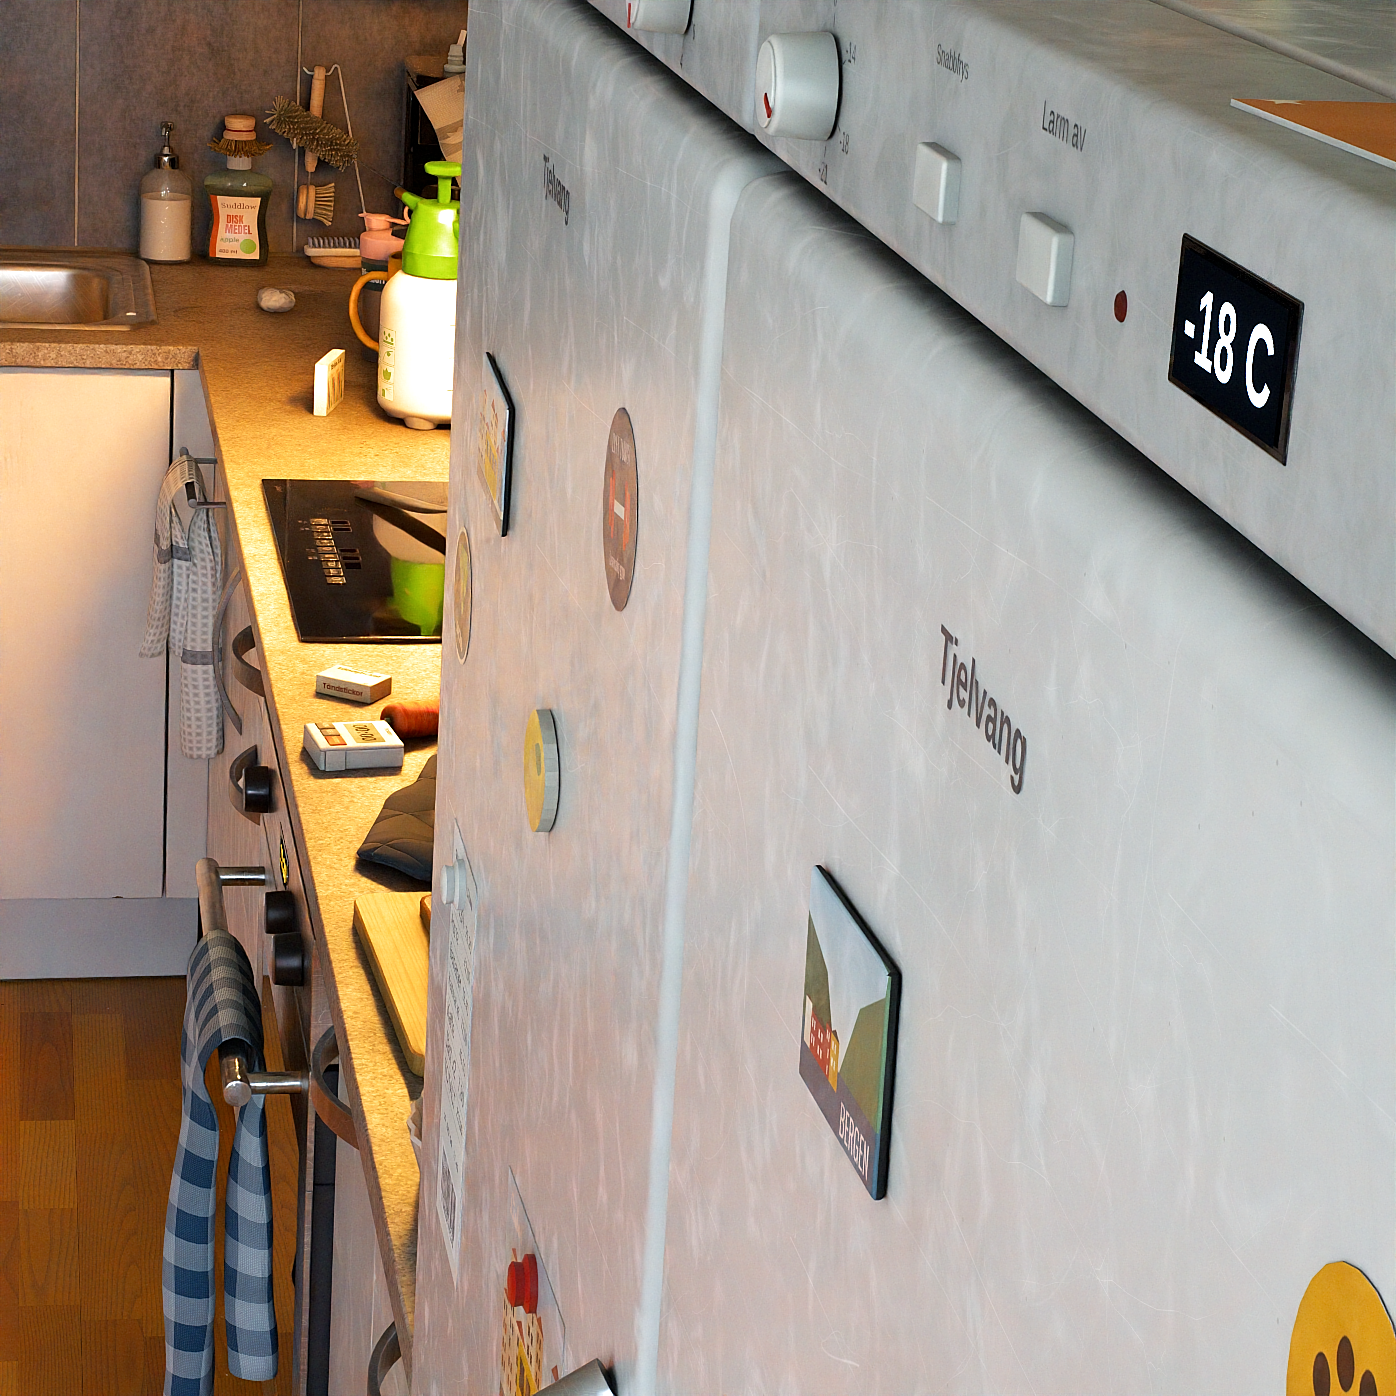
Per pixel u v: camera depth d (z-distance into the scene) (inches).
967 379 28.49
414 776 112.41
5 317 188.27
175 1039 179.72
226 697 151.62
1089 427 26.40
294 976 107.03
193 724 164.33
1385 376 19.93
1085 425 26.47
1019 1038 26.35
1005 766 26.76
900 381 30.03
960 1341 27.98
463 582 59.73
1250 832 21.40
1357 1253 19.66
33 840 178.91
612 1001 44.58
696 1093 38.99
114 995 184.72
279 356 170.65
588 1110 46.44
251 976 115.64
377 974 95.53
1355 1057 19.70
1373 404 20.10
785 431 34.55
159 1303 152.49
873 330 31.21
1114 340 24.89
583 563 47.02
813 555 33.30
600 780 45.57
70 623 175.77
